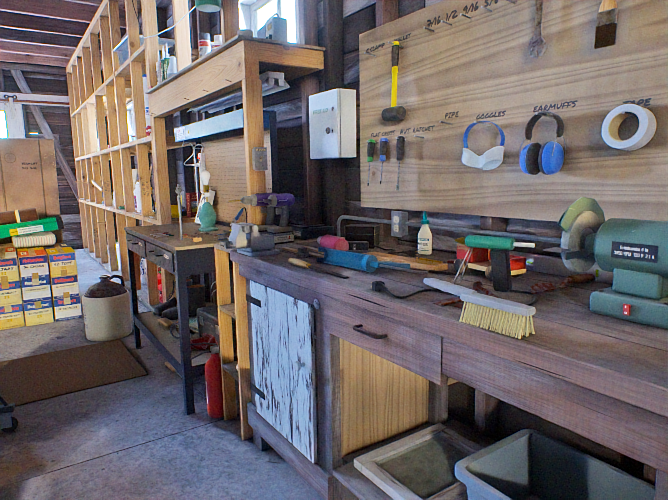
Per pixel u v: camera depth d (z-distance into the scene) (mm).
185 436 2306
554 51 1485
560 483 1430
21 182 4758
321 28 2713
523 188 1621
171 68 3445
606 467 1320
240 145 2995
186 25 3130
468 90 1769
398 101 2082
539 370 892
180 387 2833
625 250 1029
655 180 1289
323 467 1710
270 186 2711
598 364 810
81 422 2457
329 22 2486
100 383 2901
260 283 1957
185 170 4734
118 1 5224
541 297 1241
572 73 1445
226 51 2468
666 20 1232
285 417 1880
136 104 4249
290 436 1860
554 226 1665
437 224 2123
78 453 2181
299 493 1880
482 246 1320
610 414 820
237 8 2493
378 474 1579
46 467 2079
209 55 2584
